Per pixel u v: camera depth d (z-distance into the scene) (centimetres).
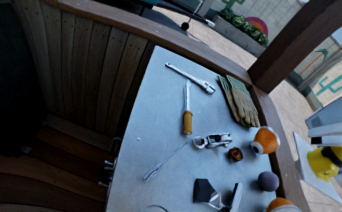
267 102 76.6
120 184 27.2
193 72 62.7
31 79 76.4
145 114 40.0
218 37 467.9
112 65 79.3
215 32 492.1
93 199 95.0
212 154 41.9
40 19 57.7
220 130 49.2
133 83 87.7
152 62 54.6
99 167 112.4
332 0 46.6
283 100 417.9
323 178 66.2
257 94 75.7
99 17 57.7
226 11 462.2
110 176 55.7
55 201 80.7
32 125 91.6
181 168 35.3
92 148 118.6
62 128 113.7
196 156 39.2
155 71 52.3
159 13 378.8
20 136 81.0
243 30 492.1
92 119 115.7
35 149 92.0
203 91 57.7
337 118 333.8
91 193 97.0
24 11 55.4
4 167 78.0
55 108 109.8
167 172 33.2
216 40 435.0
